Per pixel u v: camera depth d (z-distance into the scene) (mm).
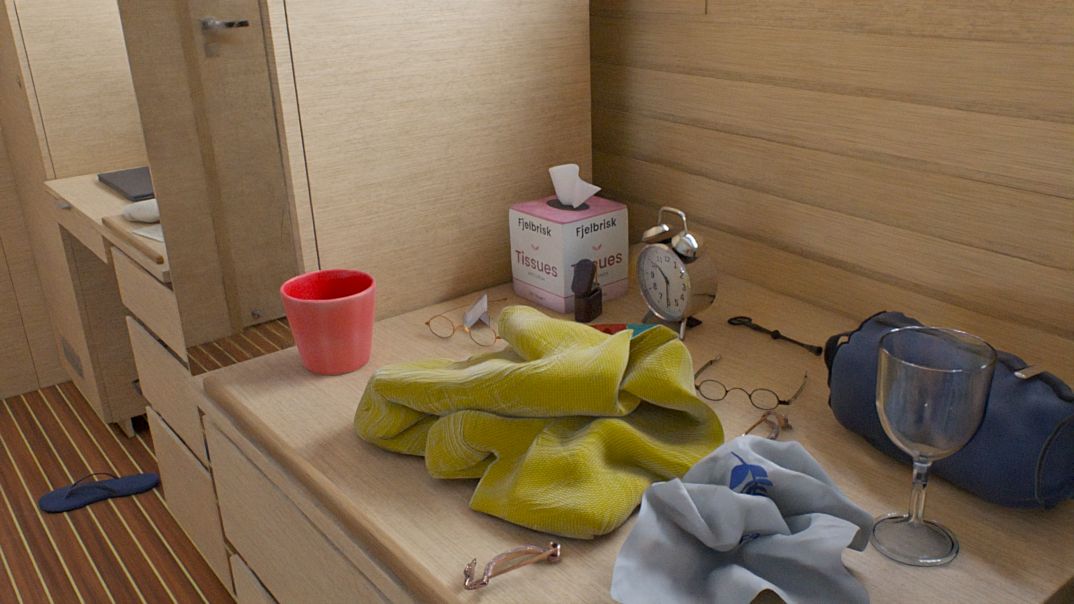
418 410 844
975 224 960
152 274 1794
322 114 1060
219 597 1940
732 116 1221
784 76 1131
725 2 1192
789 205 1172
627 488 741
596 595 664
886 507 753
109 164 2384
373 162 1117
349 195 1109
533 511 730
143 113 1461
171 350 1835
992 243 953
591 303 1138
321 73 1046
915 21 971
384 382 851
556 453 756
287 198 1081
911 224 1031
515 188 1265
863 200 1073
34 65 2219
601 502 718
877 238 1068
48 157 2292
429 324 1123
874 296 1091
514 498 743
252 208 1178
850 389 833
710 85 1243
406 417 848
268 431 876
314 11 1022
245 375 1039
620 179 1462
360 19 1058
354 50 1063
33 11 2189
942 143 971
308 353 1019
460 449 799
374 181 1125
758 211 1220
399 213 1159
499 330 898
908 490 775
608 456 780
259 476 938
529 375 784
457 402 812
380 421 860
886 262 1065
